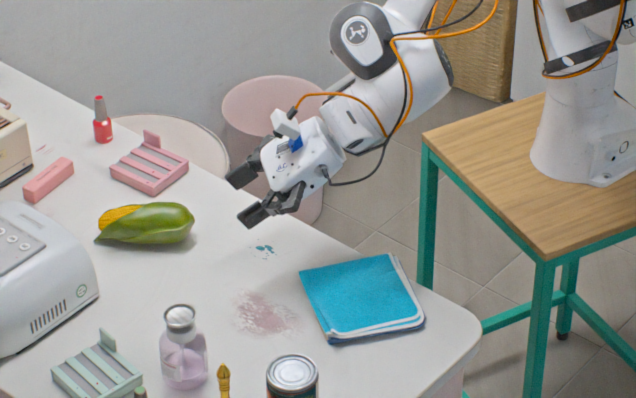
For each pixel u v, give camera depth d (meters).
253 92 3.420
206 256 2.204
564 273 3.040
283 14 3.471
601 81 2.413
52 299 2.060
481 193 2.502
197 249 2.217
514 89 3.690
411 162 3.637
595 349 3.124
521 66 3.637
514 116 2.666
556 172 2.517
